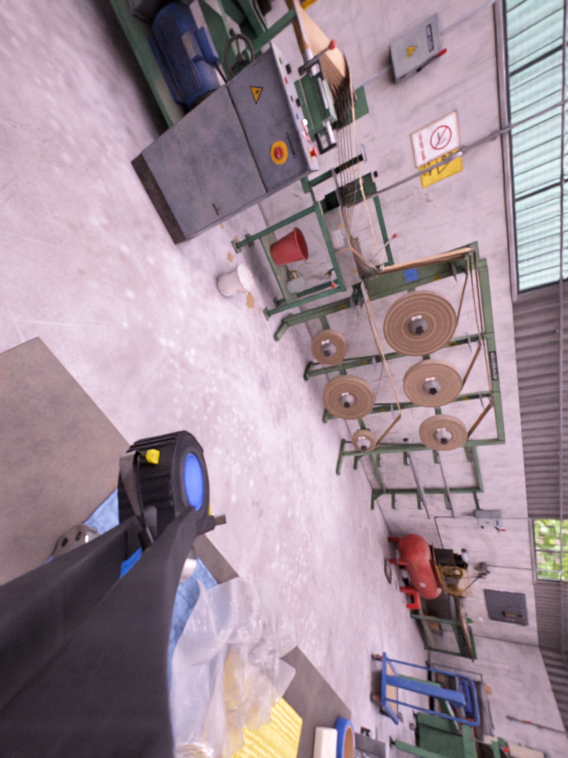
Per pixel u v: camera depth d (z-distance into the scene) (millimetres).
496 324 2981
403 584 5553
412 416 3853
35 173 1199
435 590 4979
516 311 2871
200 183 1574
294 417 2838
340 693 2635
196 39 1639
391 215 2735
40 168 1220
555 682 5512
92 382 1240
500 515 4233
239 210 1658
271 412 2477
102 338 1313
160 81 1691
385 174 2587
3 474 295
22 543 298
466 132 2310
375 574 4163
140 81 1830
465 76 2160
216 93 1350
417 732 4391
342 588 3088
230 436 1956
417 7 2056
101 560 95
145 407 1438
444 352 3282
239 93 1339
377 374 3666
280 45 2345
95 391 1244
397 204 2678
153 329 1566
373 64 2257
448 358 3305
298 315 2881
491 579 5214
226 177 1523
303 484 2747
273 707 570
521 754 3940
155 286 1632
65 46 1426
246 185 1517
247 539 1917
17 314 1058
